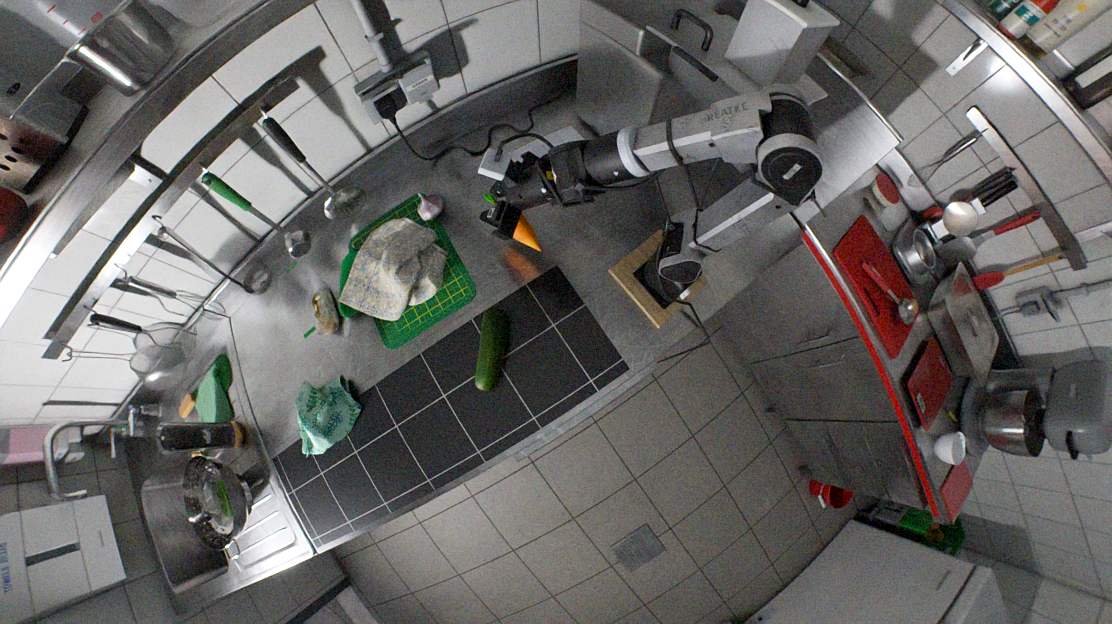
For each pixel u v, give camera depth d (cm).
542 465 139.1
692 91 39.8
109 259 28.0
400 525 130.8
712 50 35.1
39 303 20.0
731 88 33.3
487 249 65.6
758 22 26.1
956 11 22.7
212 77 25.1
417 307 62.8
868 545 94.8
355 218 68.4
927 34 37.0
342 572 121.0
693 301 62.7
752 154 24.3
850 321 67.7
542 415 58.1
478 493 135.9
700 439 140.3
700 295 63.0
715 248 42.4
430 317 62.3
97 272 27.1
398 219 66.2
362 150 60.3
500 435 57.3
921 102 49.2
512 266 64.7
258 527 50.7
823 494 116.2
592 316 62.2
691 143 26.8
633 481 136.6
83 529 28.3
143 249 33.2
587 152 34.5
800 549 121.5
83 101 13.3
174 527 53.7
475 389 59.3
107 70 8.6
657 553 126.7
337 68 39.9
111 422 41.8
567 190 38.3
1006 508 54.2
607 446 140.8
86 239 22.8
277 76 33.1
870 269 60.8
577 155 35.9
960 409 52.5
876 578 76.5
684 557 125.8
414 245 61.6
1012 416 36.6
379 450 56.3
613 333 61.5
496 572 125.8
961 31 30.0
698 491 134.2
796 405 109.3
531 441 57.1
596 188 36.7
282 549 49.5
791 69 30.0
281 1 13.7
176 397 57.4
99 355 34.9
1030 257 37.4
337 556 124.1
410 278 58.7
